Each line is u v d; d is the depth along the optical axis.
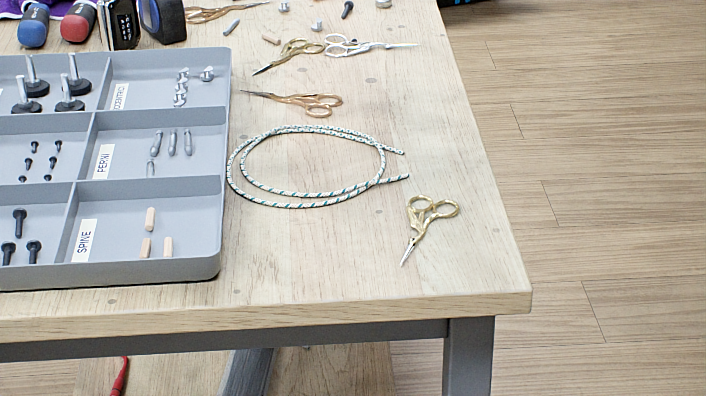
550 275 2.211
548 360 1.996
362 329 0.989
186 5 1.468
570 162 2.581
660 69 2.983
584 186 2.491
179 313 0.923
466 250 0.983
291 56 1.326
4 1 1.475
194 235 1.005
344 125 1.182
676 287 2.171
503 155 2.613
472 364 1.006
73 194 1.029
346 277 0.953
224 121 1.178
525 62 3.035
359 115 1.200
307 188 1.076
